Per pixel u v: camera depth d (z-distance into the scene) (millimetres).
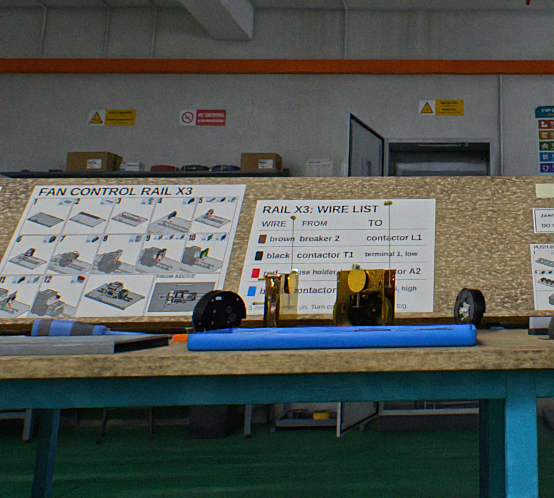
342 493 3422
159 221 1487
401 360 836
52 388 849
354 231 1490
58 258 1424
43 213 1488
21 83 5938
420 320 1367
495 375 877
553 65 6129
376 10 6232
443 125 6045
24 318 1327
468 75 6150
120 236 1461
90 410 5436
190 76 6024
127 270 1414
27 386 848
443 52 6182
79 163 5531
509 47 6222
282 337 887
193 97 5987
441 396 869
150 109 5947
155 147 5882
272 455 4287
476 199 1553
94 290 1384
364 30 6188
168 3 6049
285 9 6191
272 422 5427
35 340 905
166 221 1487
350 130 4670
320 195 1544
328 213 1515
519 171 5995
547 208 1545
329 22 6187
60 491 3532
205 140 5916
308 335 889
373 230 1493
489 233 1501
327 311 1376
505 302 1403
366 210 1524
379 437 4800
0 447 4644
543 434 4823
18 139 5839
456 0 6071
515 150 6031
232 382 860
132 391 852
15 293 1374
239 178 1564
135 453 4400
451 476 3719
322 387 864
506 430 865
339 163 5932
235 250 1452
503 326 1518
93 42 6043
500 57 6199
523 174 5991
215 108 5977
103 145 5864
